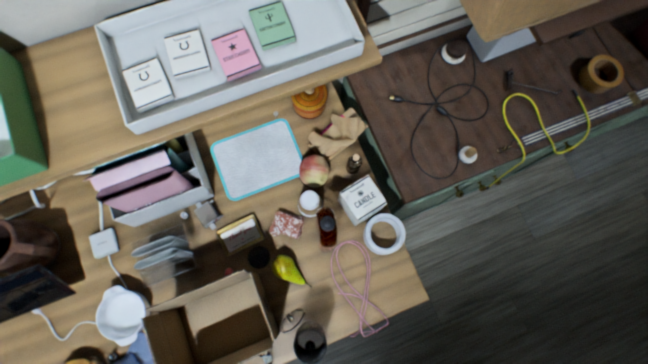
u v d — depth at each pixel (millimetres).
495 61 1296
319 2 747
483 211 2057
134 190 890
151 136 678
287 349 1033
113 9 713
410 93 1260
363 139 1370
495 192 2083
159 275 1067
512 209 2064
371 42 734
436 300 1944
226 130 1170
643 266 2015
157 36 720
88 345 1021
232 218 1109
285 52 720
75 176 1124
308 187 1137
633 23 1347
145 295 1054
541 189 2094
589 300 1967
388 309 1065
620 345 1921
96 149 670
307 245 1098
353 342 1887
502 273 1985
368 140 1313
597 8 983
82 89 695
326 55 681
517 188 2092
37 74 699
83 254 1074
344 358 1869
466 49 1256
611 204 2087
